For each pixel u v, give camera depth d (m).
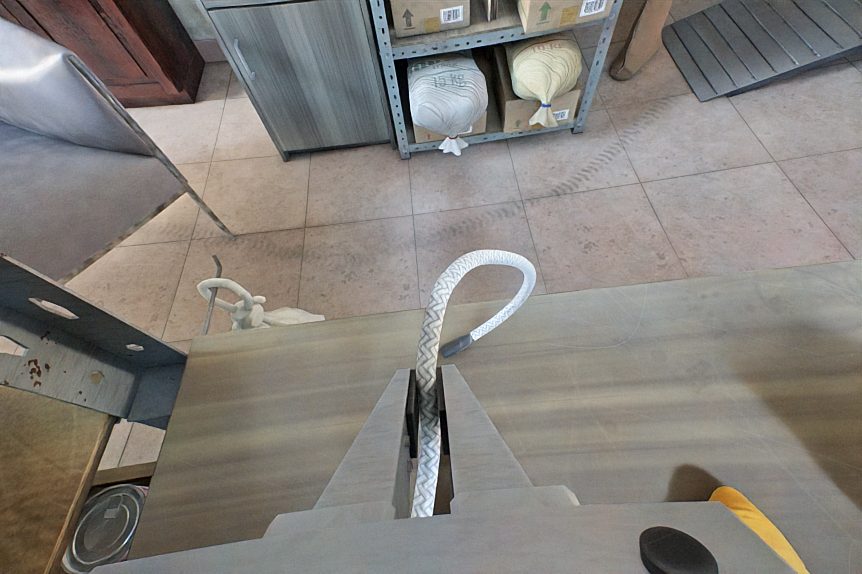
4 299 0.244
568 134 1.818
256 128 2.042
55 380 0.271
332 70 1.565
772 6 1.923
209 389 0.306
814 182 1.552
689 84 1.883
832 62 1.850
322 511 0.069
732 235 1.472
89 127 1.217
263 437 0.284
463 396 0.115
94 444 0.301
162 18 2.048
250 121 2.072
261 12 1.403
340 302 1.482
